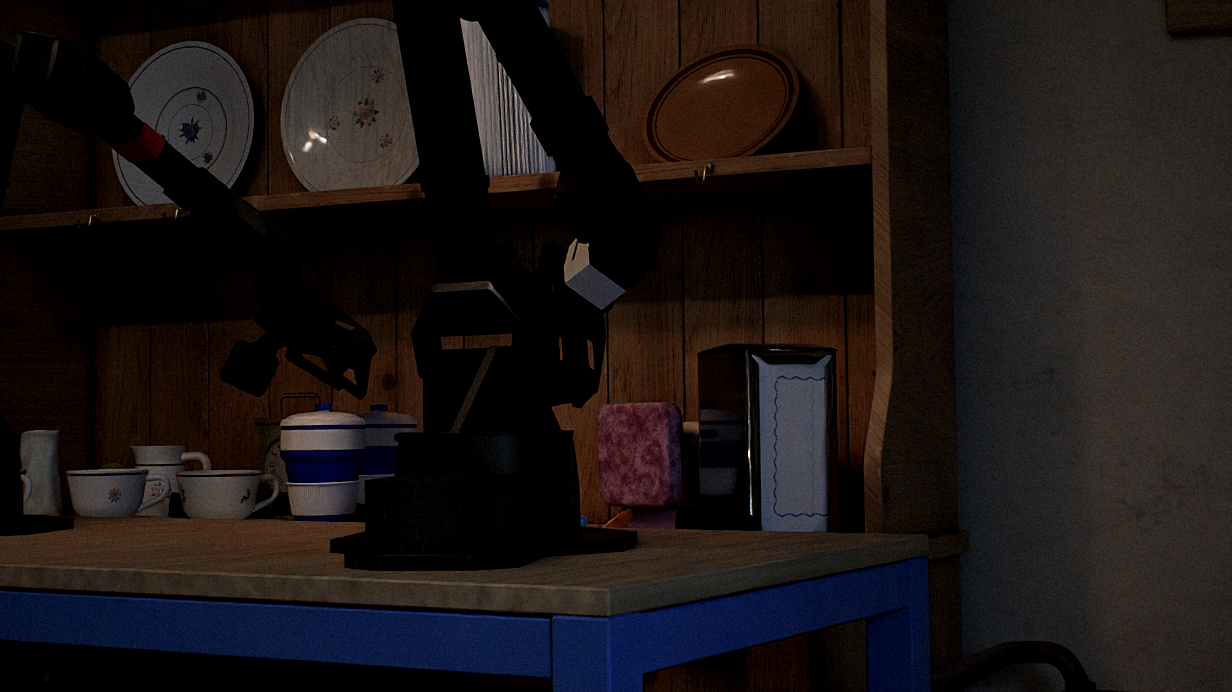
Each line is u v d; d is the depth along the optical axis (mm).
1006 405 1942
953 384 1939
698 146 2006
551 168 2089
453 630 1051
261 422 2168
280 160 2338
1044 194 1933
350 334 1975
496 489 1149
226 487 1918
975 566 1950
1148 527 1871
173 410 2401
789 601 1199
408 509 1141
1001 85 1958
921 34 1883
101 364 2459
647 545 1327
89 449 2454
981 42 1969
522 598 1026
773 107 1987
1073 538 1905
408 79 1297
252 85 2363
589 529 1375
